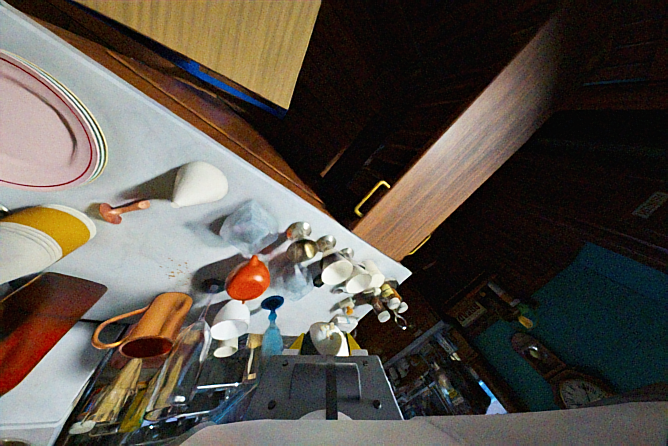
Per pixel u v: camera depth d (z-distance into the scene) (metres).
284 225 0.363
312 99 1.009
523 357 1.237
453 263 1.983
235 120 0.580
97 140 0.187
